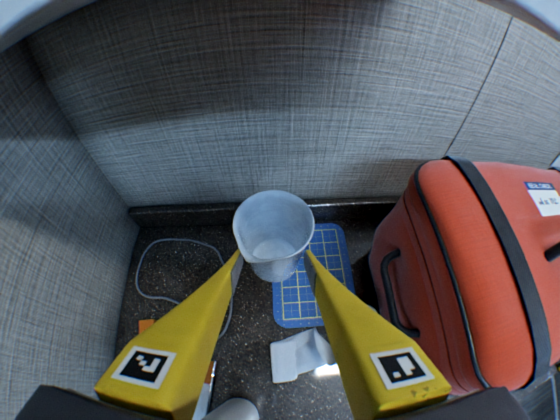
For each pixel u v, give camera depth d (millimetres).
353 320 82
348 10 171
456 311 158
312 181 375
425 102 253
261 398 273
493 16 145
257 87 240
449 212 187
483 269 152
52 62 165
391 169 356
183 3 156
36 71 161
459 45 184
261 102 256
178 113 257
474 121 268
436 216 195
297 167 347
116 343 304
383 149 321
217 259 397
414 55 204
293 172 356
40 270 188
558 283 132
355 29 186
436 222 195
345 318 84
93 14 141
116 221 360
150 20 163
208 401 259
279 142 307
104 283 311
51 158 211
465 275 157
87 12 137
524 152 312
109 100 226
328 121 281
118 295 343
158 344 63
